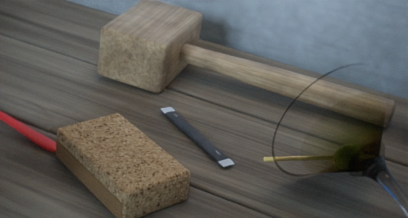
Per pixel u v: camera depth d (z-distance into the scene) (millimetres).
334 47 791
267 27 820
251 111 697
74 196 540
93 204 533
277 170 604
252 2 817
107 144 558
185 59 731
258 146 637
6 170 562
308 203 564
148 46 686
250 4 819
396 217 559
